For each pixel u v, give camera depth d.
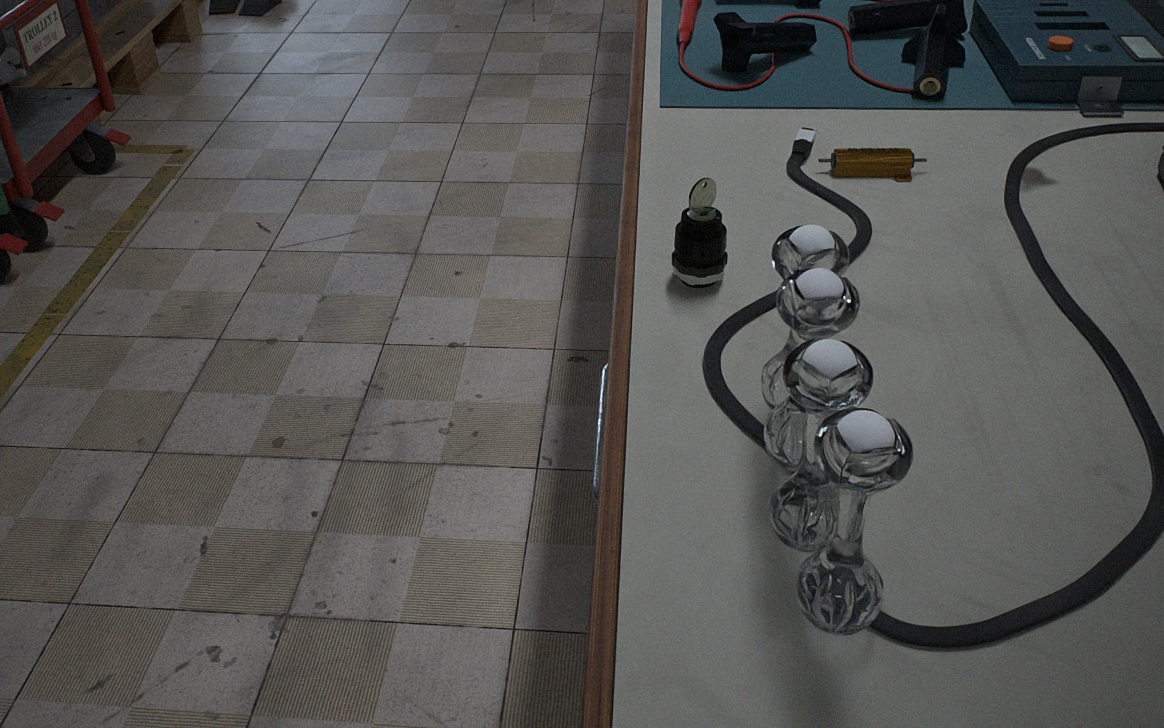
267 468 1.727
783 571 0.475
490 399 1.845
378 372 1.918
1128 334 0.602
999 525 0.491
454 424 1.796
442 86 2.931
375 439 1.773
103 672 1.421
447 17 3.362
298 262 2.228
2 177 2.184
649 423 0.558
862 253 0.681
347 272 2.190
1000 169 0.762
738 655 0.440
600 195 2.406
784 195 0.744
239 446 1.773
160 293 2.155
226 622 1.480
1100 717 0.411
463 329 2.014
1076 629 0.444
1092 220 0.702
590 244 2.240
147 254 2.278
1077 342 0.598
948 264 0.667
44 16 2.230
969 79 0.883
